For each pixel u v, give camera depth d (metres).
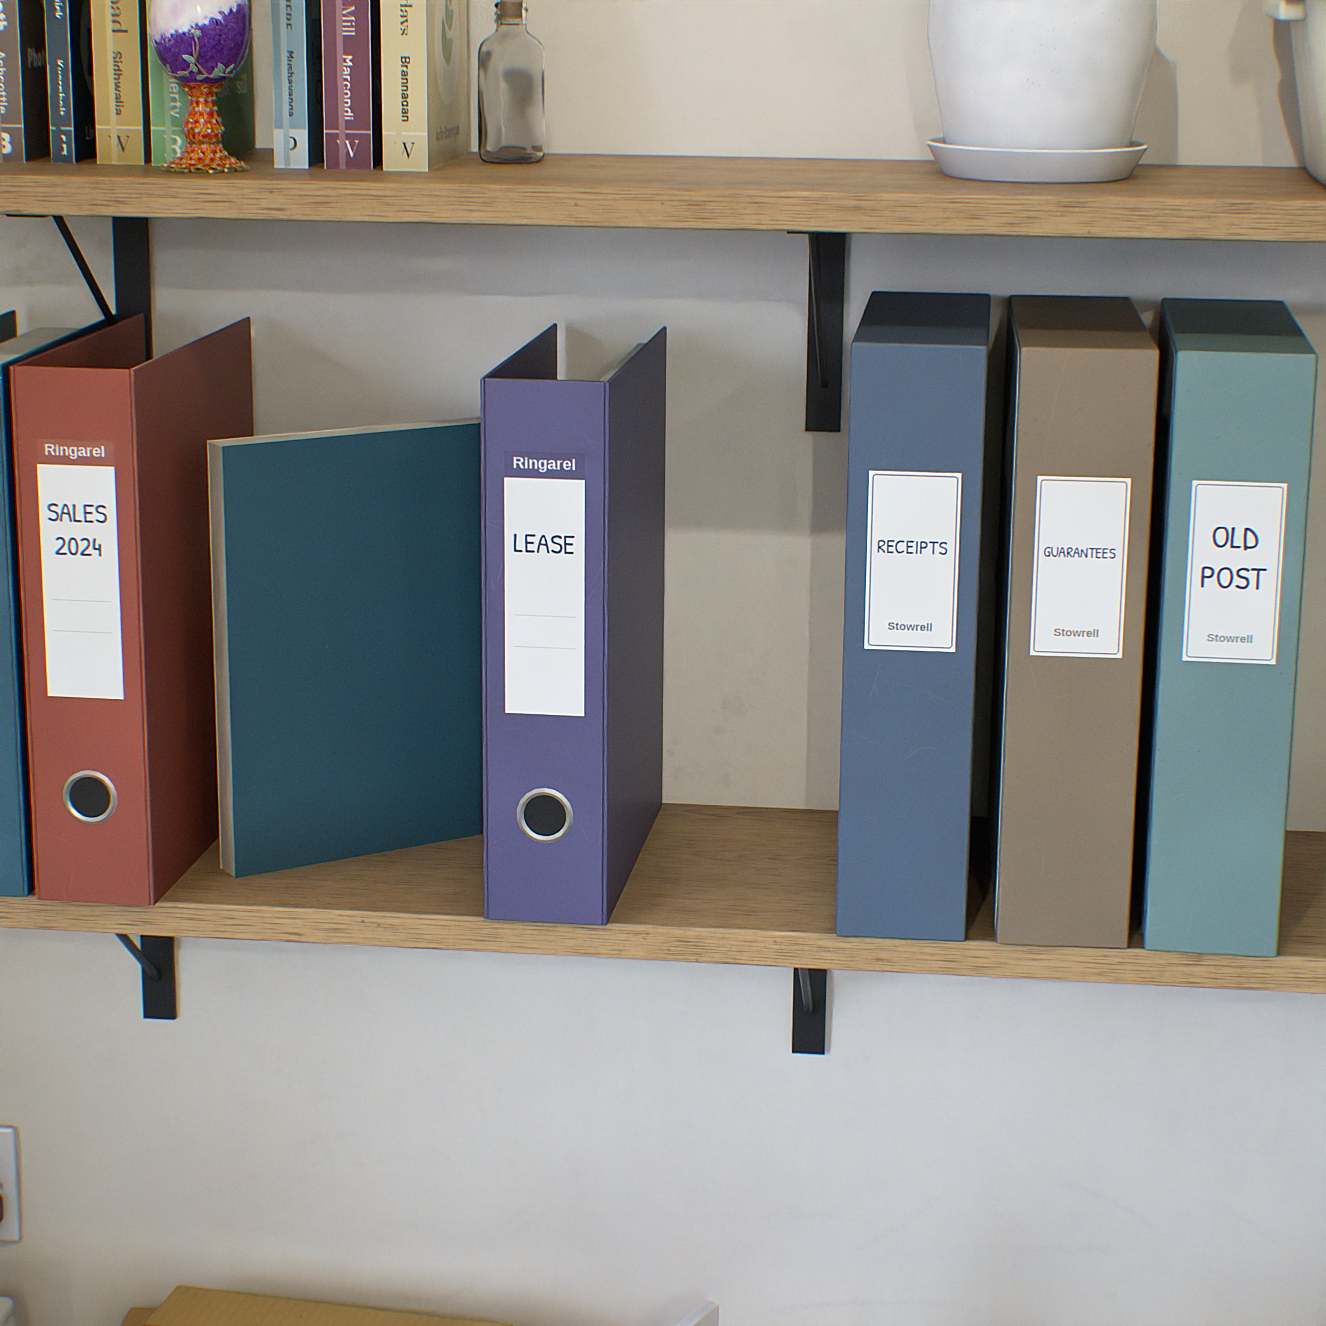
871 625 1.553
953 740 1.564
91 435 1.574
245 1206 1.958
